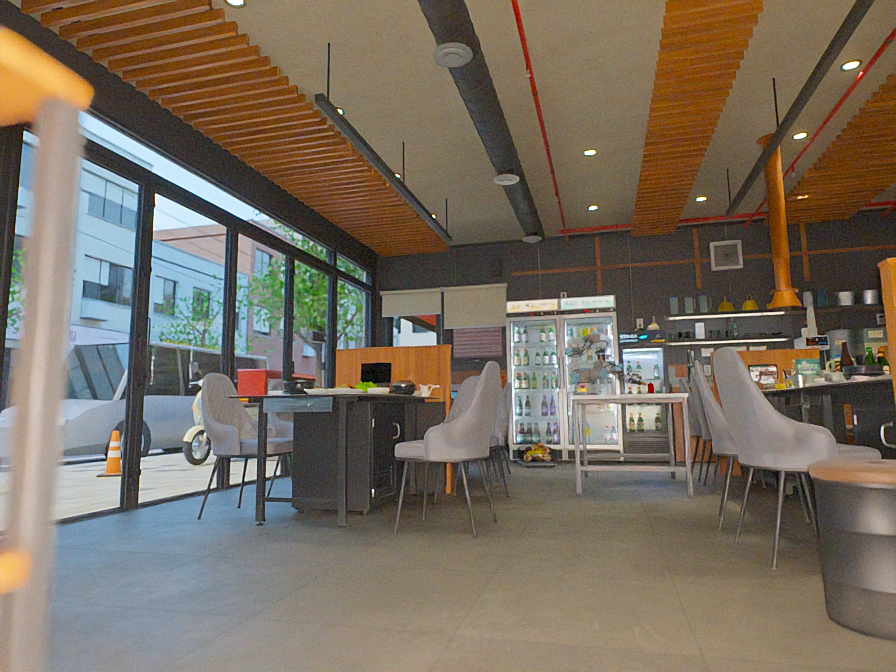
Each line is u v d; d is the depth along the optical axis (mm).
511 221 7111
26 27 3310
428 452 3004
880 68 3976
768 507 3665
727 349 2537
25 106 509
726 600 1920
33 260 472
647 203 6295
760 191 6227
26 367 460
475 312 7917
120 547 2803
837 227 6939
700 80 3933
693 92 4051
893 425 2548
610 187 6057
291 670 1443
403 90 4169
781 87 4197
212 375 3782
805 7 3356
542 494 4352
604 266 7556
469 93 3665
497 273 7733
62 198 484
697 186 6062
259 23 3431
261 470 3337
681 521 3255
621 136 4922
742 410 2475
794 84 4160
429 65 3871
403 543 2807
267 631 1702
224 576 2282
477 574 2262
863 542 1630
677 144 4850
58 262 478
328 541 2872
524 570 2309
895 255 6749
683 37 3446
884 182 5768
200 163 4722
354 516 3546
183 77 3829
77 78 3624
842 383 2596
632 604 1893
